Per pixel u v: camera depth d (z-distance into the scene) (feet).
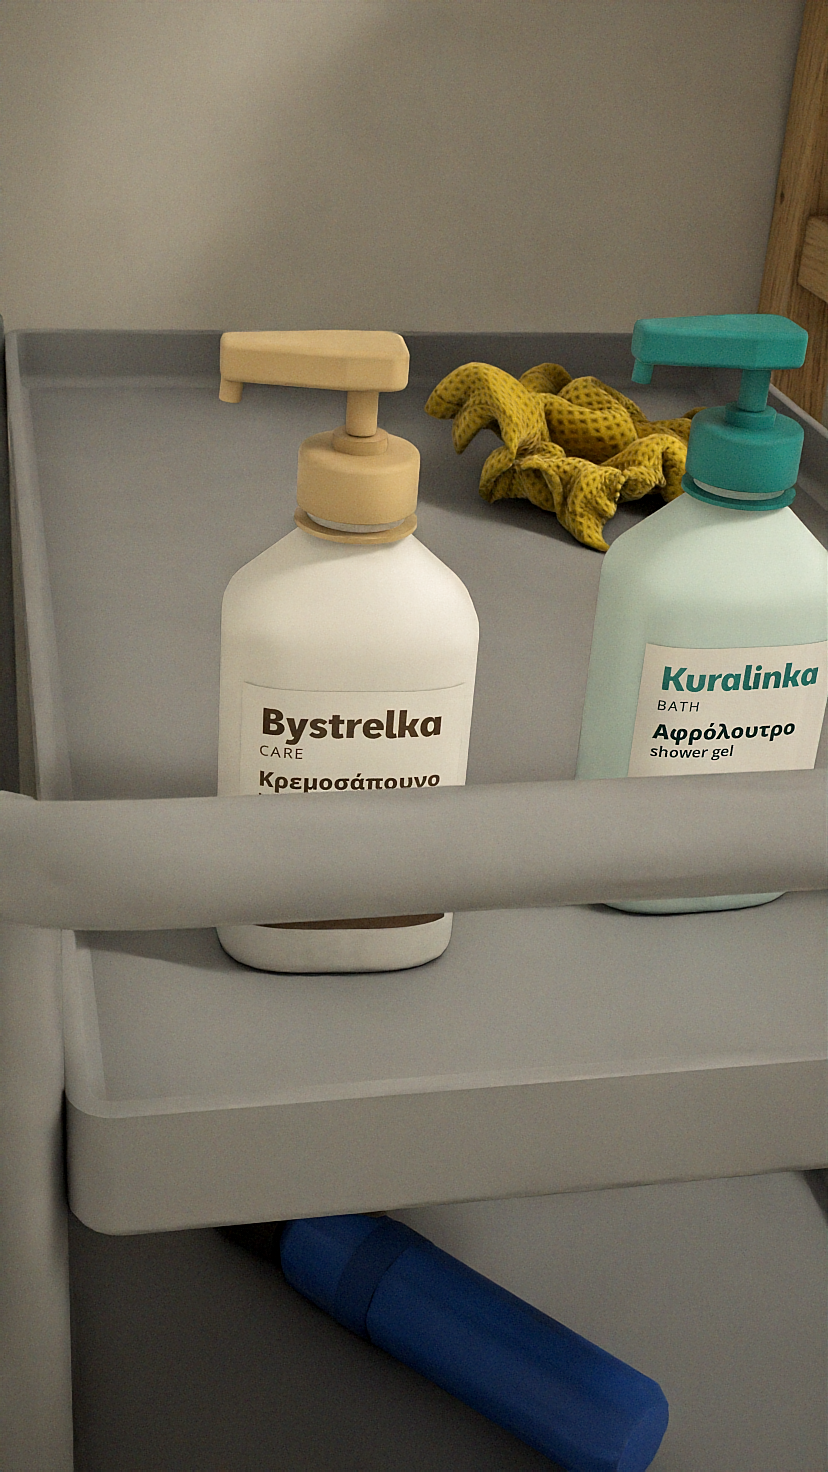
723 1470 2.623
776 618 1.798
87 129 3.634
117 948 1.831
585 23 3.736
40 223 3.699
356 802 1.119
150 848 1.082
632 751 1.855
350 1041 1.724
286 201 3.779
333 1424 2.649
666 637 1.792
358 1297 2.704
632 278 4.011
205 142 3.692
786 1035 1.778
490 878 1.123
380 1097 1.508
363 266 3.876
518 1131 1.557
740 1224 3.072
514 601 2.654
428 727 1.695
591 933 1.911
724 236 4.009
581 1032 1.760
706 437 1.762
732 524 1.781
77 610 2.527
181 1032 1.719
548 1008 1.790
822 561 1.815
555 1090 1.544
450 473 3.110
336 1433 2.635
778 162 3.957
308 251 3.837
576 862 1.132
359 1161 1.536
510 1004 1.792
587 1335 2.831
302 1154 1.519
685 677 1.809
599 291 4.009
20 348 3.344
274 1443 2.612
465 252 3.907
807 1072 1.594
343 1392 2.701
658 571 1.785
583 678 2.445
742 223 4.004
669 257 4.006
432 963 1.844
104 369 3.398
